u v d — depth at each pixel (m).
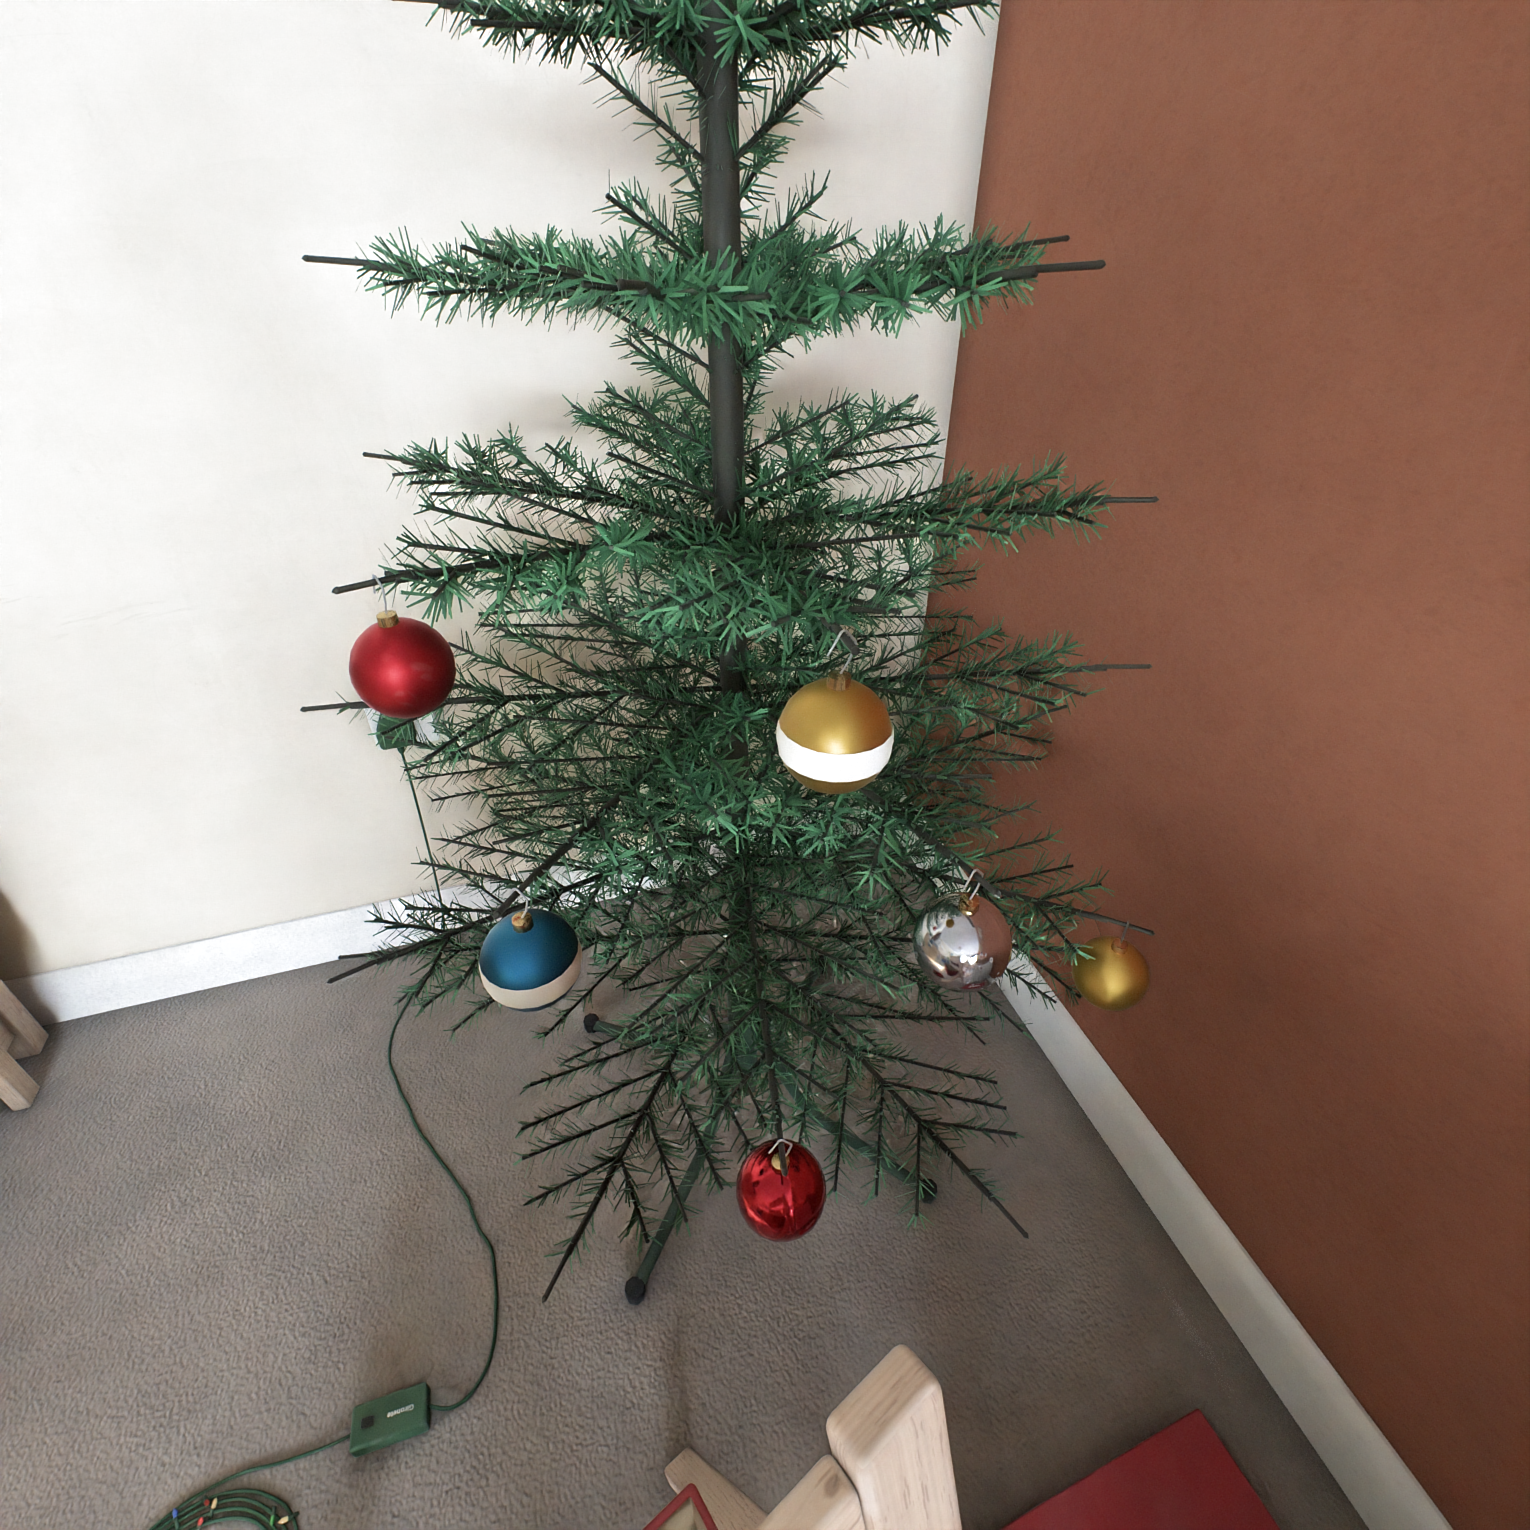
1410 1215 0.667
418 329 0.890
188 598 0.972
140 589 0.951
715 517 0.623
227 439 0.893
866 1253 0.951
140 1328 0.899
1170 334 0.744
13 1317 0.910
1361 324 0.580
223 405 0.875
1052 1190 1.007
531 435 0.987
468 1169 1.041
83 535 0.903
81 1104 1.123
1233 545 0.720
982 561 1.125
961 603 1.202
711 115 0.474
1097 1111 1.062
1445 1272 0.647
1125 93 0.744
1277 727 0.709
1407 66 0.524
